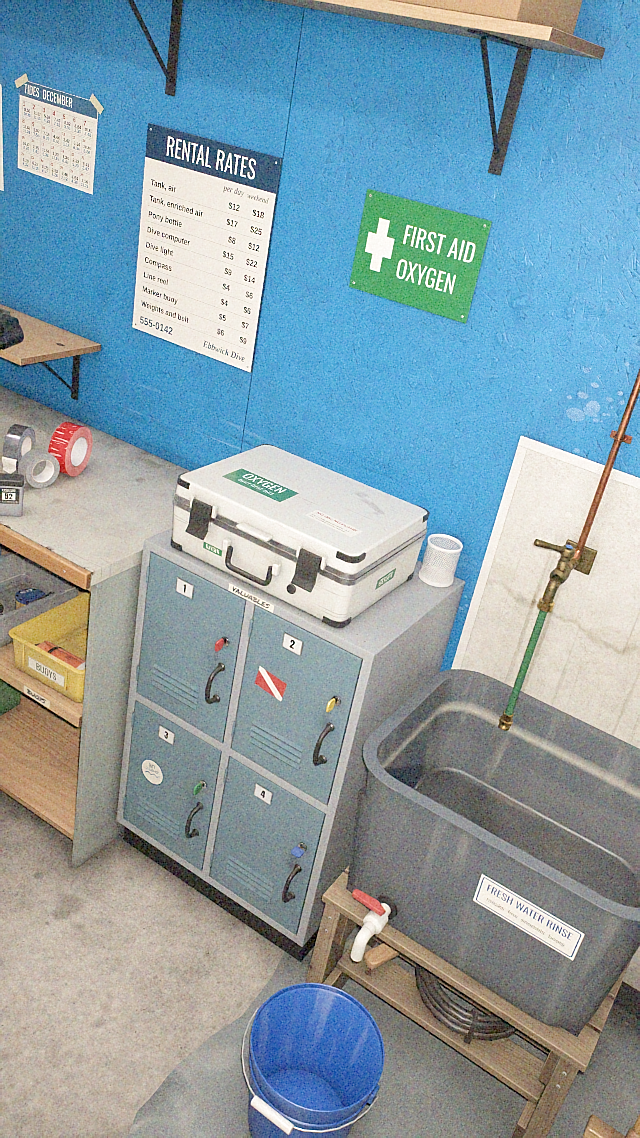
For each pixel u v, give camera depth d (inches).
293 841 84.48
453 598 84.99
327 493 81.18
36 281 103.84
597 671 82.06
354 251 81.78
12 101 97.30
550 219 72.02
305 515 76.45
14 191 101.24
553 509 79.37
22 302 106.11
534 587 82.71
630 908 62.16
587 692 83.25
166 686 86.88
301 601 75.65
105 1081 77.95
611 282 71.09
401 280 80.11
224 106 84.12
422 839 69.57
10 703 108.99
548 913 65.39
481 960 71.13
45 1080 77.19
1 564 102.06
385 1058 84.03
